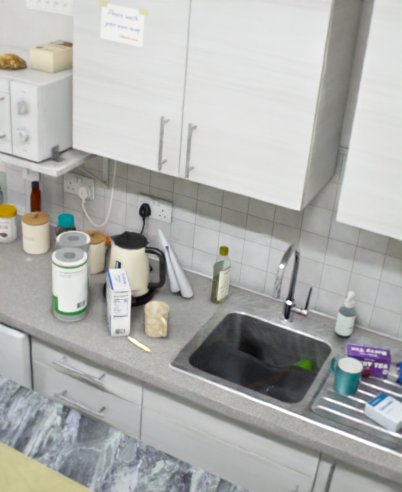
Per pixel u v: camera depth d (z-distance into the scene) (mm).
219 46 1948
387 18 1711
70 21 2533
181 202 2611
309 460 2057
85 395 2408
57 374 2433
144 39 2048
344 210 1969
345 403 2112
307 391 2275
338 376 2121
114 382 2313
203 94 2031
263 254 2535
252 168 2052
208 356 2382
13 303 2436
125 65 2113
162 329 2317
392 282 2341
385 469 1890
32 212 2753
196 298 2552
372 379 2221
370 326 2446
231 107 2006
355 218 1963
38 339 2406
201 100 2041
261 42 1887
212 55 1969
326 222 2369
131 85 2131
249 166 2054
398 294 2348
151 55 2058
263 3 1842
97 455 1937
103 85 2178
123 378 2285
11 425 2010
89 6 2089
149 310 2350
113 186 2664
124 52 2097
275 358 2489
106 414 2396
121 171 2683
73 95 2246
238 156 2058
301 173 1986
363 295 2412
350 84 2154
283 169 2007
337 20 1844
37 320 2360
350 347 2230
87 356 2262
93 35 2123
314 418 2035
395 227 1918
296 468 2093
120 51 2102
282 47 1866
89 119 2254
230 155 2069
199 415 2192
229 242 2582
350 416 2058
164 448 2328
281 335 2447
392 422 1997
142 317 2422
